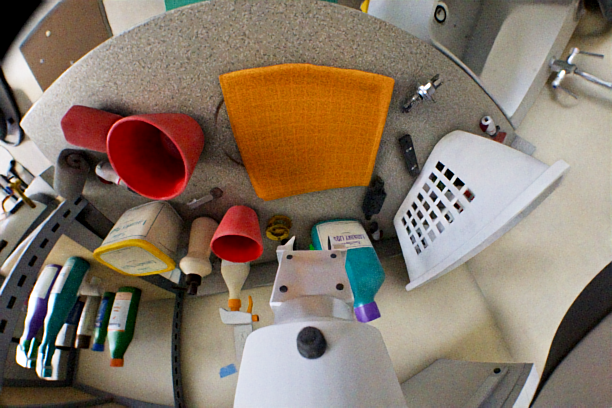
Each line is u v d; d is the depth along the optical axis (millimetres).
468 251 208
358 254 351
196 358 257
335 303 85
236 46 60
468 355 363
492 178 157
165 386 163
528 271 318
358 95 152
